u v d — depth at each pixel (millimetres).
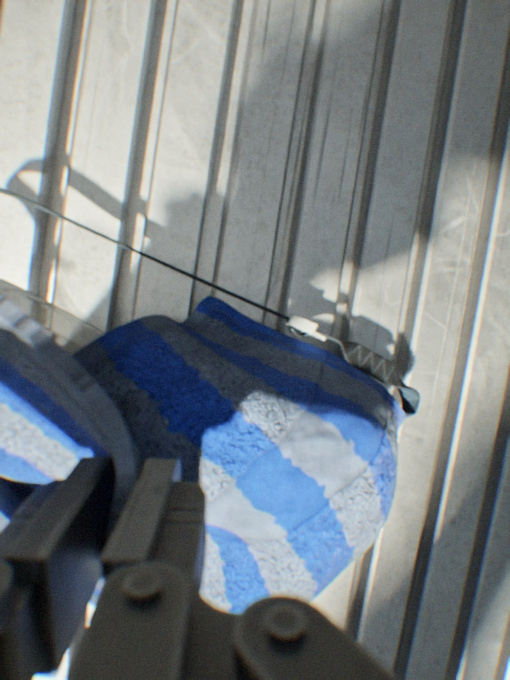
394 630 233
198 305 193
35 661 66
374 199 208
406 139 207
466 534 235
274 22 191
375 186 207
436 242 215
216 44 188
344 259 220
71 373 93
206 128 190
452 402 234
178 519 84
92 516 87
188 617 58
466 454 230
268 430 143
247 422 142
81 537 81
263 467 140
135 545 70
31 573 66
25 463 126
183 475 135
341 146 202
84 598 83
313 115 200
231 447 139
